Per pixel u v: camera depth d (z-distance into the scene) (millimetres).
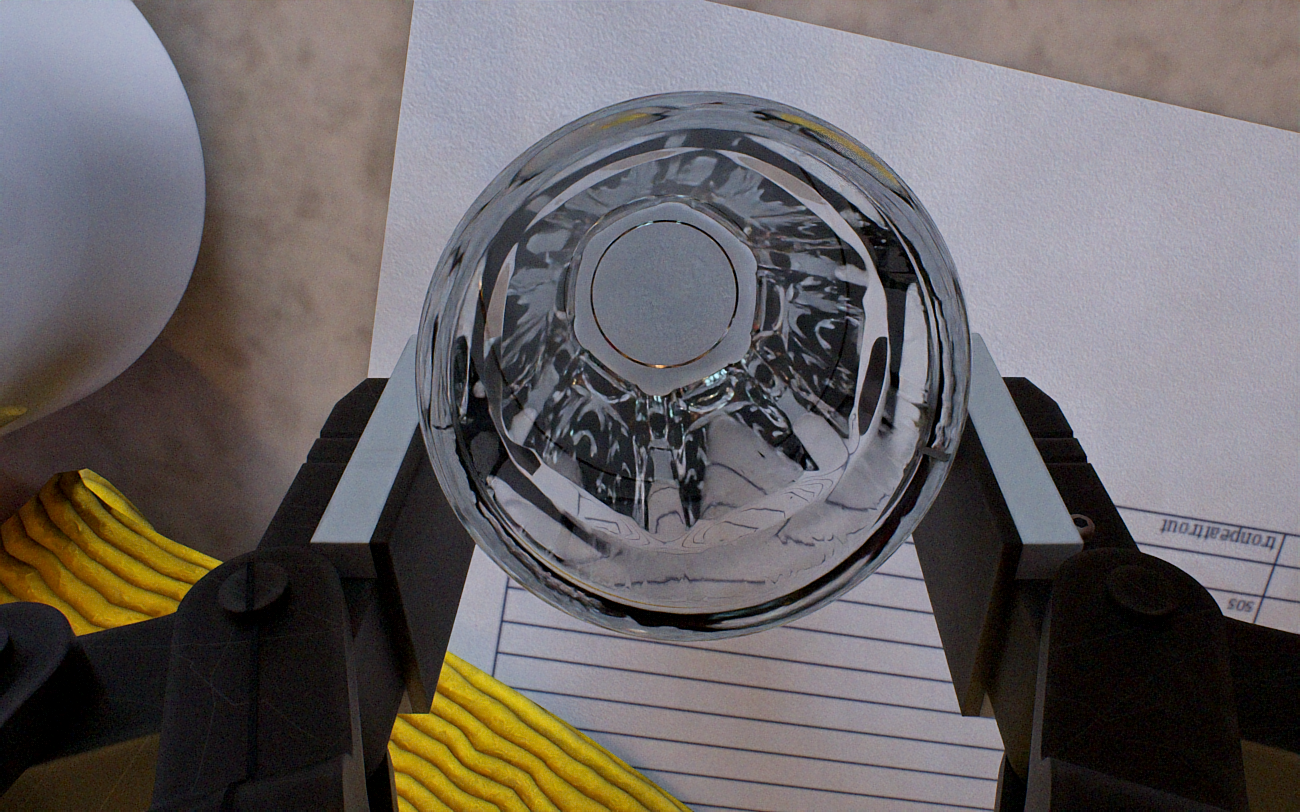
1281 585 163
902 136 141
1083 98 141
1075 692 63
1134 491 157
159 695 70
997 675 83
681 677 159
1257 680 70
